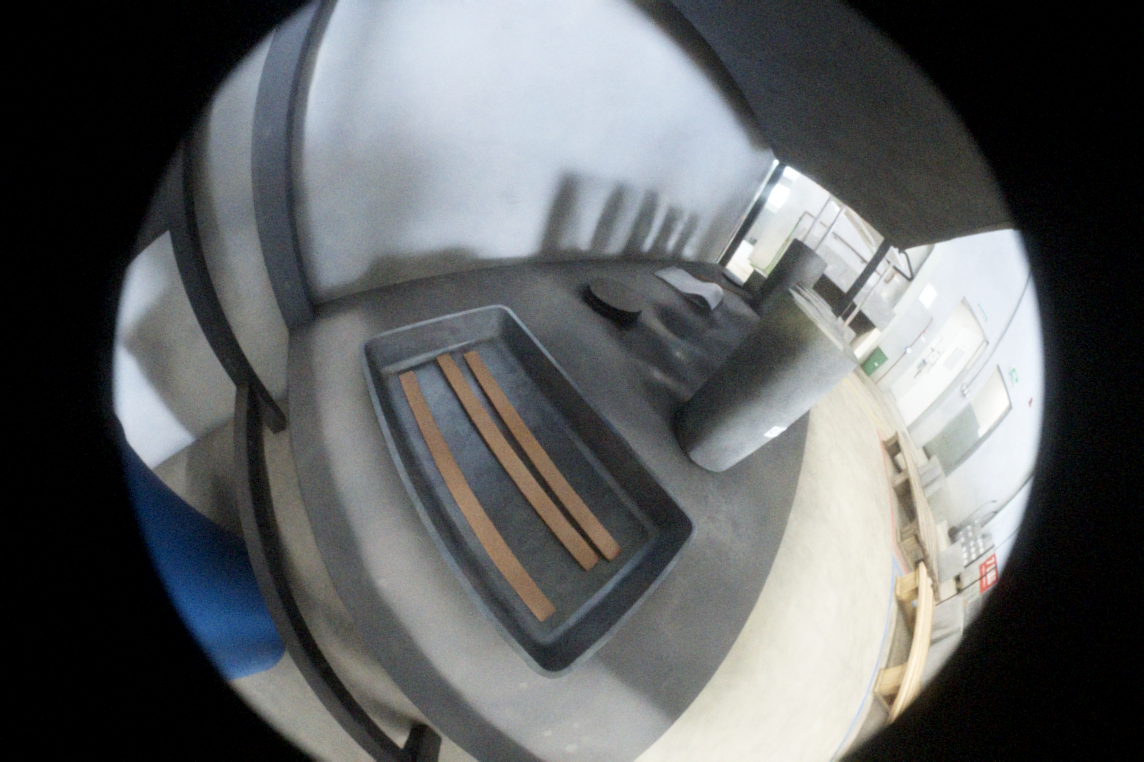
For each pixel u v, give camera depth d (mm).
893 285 1895
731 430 241
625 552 199
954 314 1719
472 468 208
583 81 263
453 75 172
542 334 350
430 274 393
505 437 237
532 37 167
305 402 178
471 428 231
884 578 400
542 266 481
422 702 73
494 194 359
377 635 97
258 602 82
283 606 85
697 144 504
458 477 192
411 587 132
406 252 335
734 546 228
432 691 83
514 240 456
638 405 321
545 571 172
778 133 408
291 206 141
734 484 285
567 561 182
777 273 717
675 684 122
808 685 181
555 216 470
